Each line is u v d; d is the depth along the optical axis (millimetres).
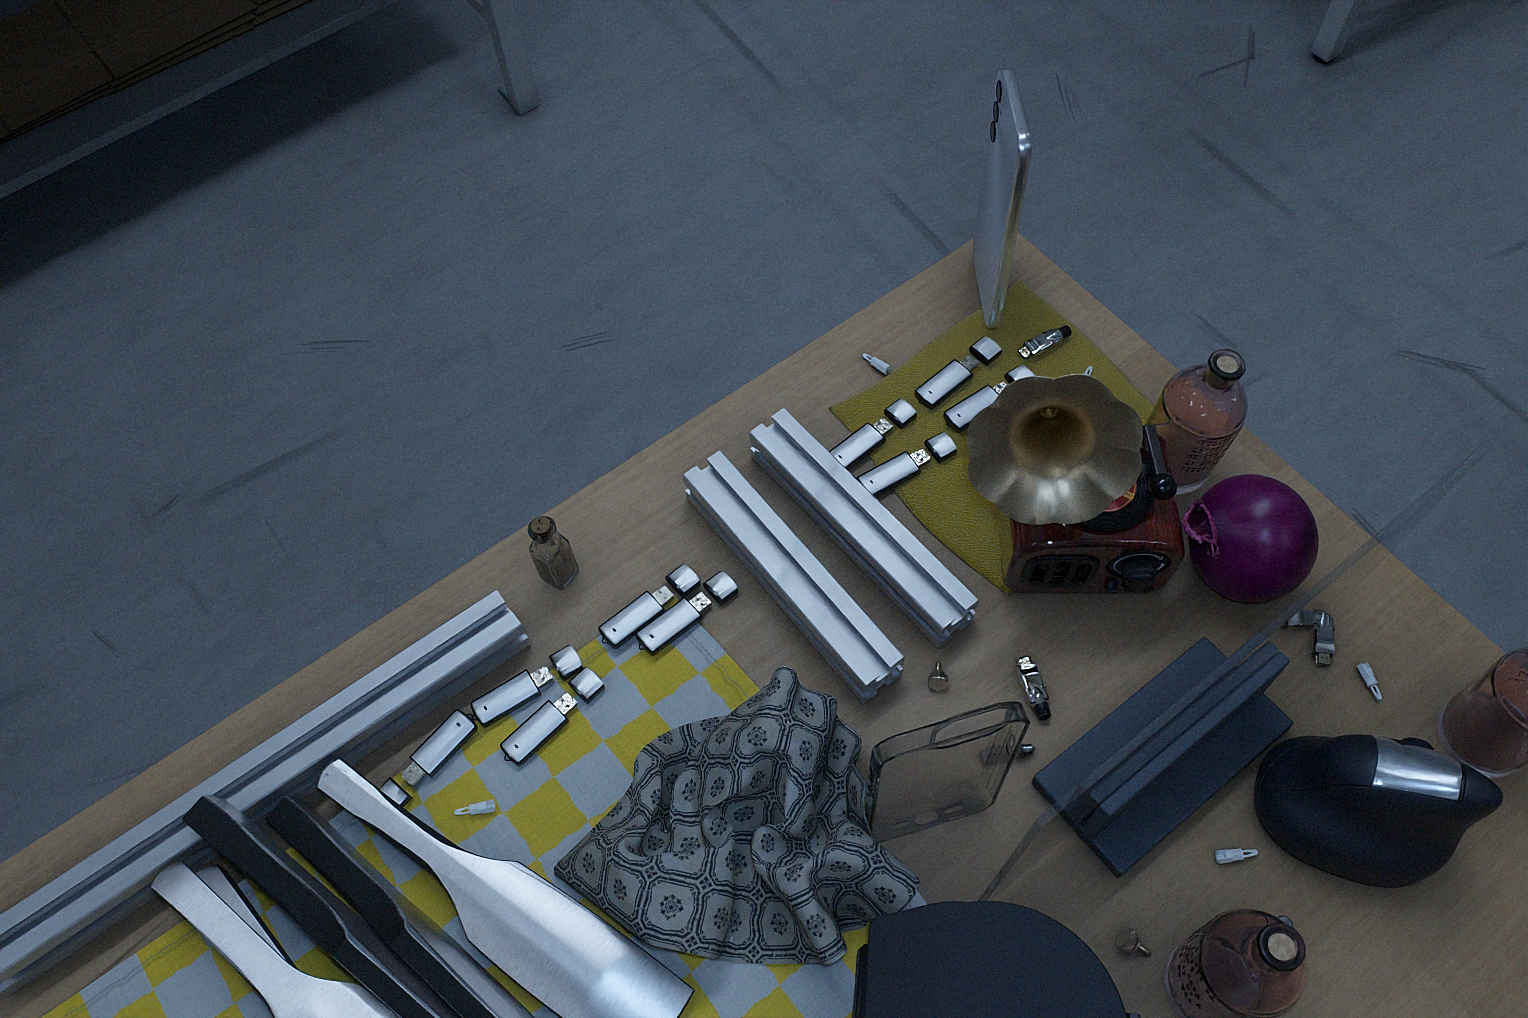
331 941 621
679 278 2006
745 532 755
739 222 2062
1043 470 665
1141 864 677
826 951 611
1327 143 2109
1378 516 1747
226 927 638
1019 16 2294
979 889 674
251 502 1823
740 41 2284
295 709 740
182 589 1755
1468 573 1698
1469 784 602
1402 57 2209
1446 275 1958
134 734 1648
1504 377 1857
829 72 2235
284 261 2056
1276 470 798
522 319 1976
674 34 2300
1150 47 2241
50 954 662
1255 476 722
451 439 1866
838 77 2228
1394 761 623
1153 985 646
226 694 1672
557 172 2134
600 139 2170
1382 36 2238
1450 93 2160
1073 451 662
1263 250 1995
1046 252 2008
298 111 2235
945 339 858
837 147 2140
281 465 1854
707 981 654
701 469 814
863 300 1971
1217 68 2208
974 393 827
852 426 825
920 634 750
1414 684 723
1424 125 2123
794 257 2020
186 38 2000
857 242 2032
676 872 637
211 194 2139
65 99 1938
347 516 1805
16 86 1959
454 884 661
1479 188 2047
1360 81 2181
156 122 2235
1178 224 2028
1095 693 727
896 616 757
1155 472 700
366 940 625
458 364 1936
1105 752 697
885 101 2193
